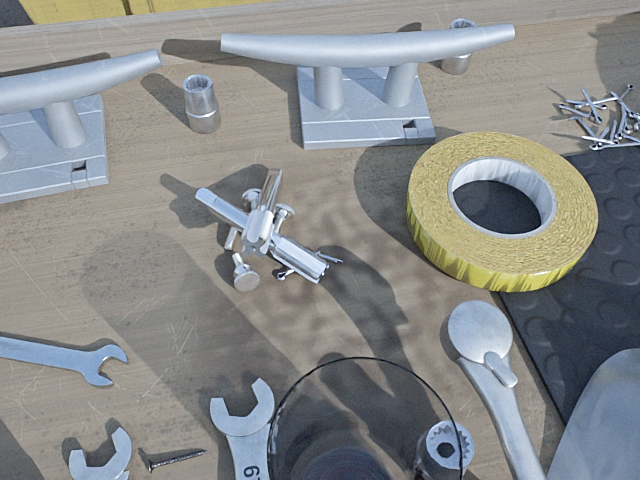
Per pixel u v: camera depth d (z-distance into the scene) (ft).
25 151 1.507
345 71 1.736
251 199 1.380
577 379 1.155
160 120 1.637
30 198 1.450
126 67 1.387
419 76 1.778
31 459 1.060
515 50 1.870
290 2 1.730
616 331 1.223
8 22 6.439
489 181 1.487
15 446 1.074
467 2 1.829
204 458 1.066
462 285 1.308
